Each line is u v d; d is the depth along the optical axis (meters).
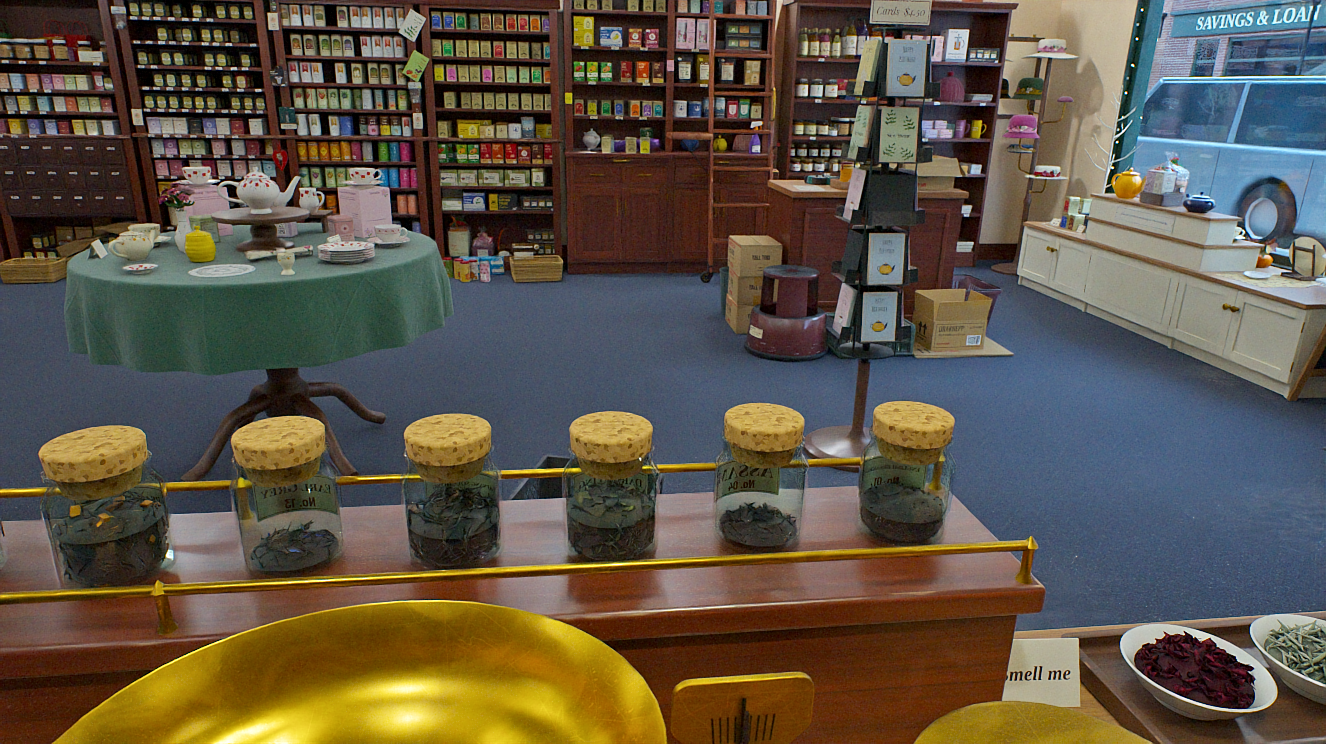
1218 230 4.350
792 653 0.470
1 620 0.421
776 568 0.482
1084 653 0.594
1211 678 0.544
